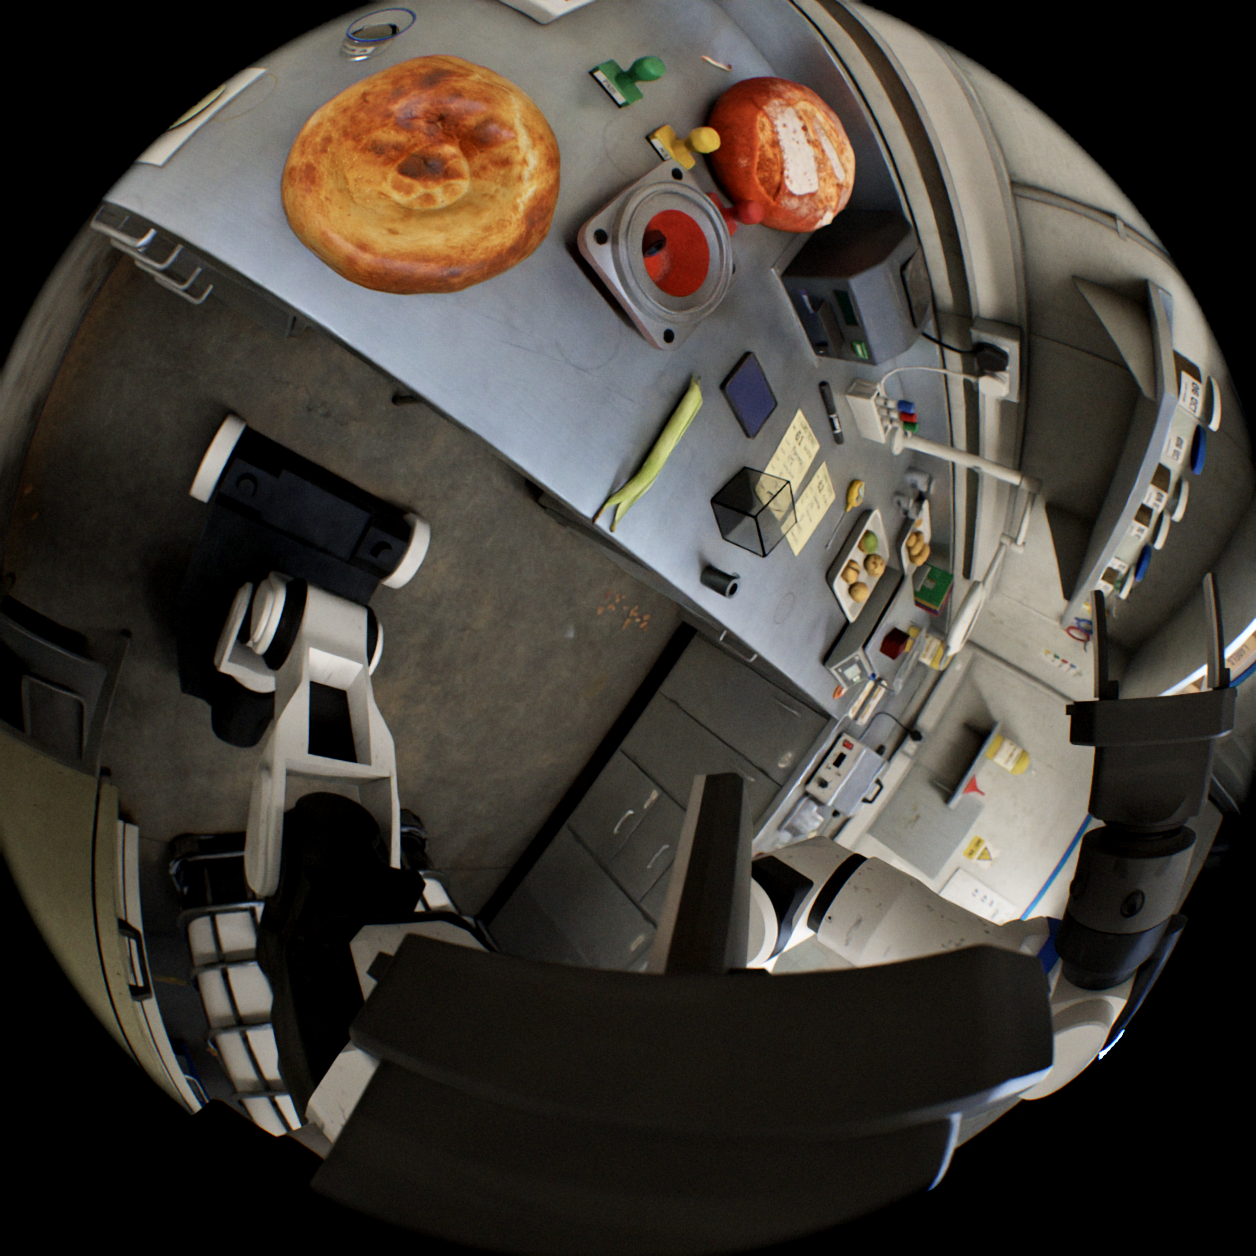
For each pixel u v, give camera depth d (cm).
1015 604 132.7
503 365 37.0
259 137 14.6
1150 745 12.7
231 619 76.9
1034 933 17.2
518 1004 5.2
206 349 71.5
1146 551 51.9
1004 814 158.0
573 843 211.1
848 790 163.2
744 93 28.2
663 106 30.5
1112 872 11.9
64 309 29.7
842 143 33.0
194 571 78.8
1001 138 22.3
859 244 44.1
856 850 194.1
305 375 90.4
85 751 47.8
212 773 111.2
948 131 26.5
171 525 82.6
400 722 151.5
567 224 33.5
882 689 183.1
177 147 9.1
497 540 146.2
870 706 184.1
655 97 29.4
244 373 80.5
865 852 191.2
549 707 195.0
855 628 113.2
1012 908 137.3
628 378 45.3
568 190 31.6
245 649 86.0
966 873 158.1
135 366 60.5
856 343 52.8
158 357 63.9
